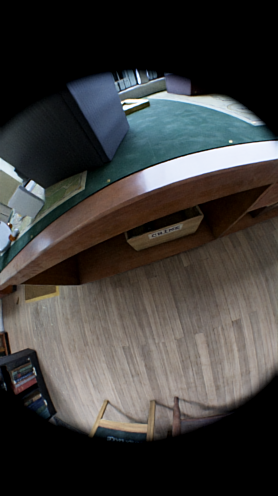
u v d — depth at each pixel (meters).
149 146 0.134
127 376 0.567
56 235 0.151
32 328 0.993
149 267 0.714
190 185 0.110
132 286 0.720
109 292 0.763
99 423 0.343
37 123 0.073
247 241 0.531
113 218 0.141
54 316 0.894
